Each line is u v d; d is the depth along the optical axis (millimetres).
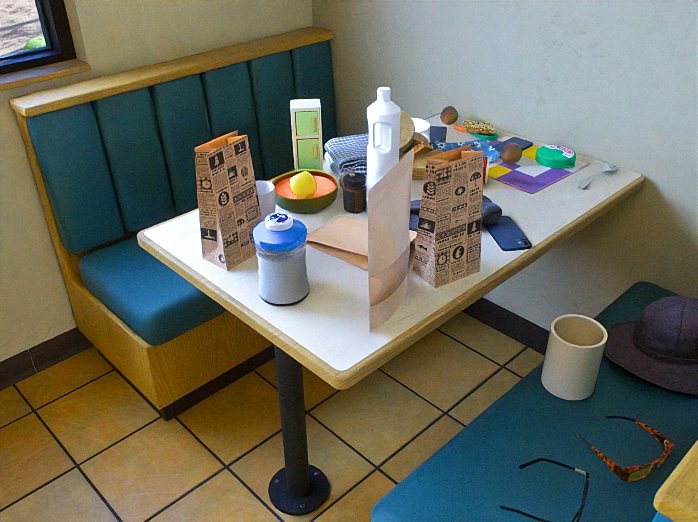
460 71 2141
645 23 1672
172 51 2196
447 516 1258
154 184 2162
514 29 1944
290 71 2398
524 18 1907
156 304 1840
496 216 1581
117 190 2094
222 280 1417
